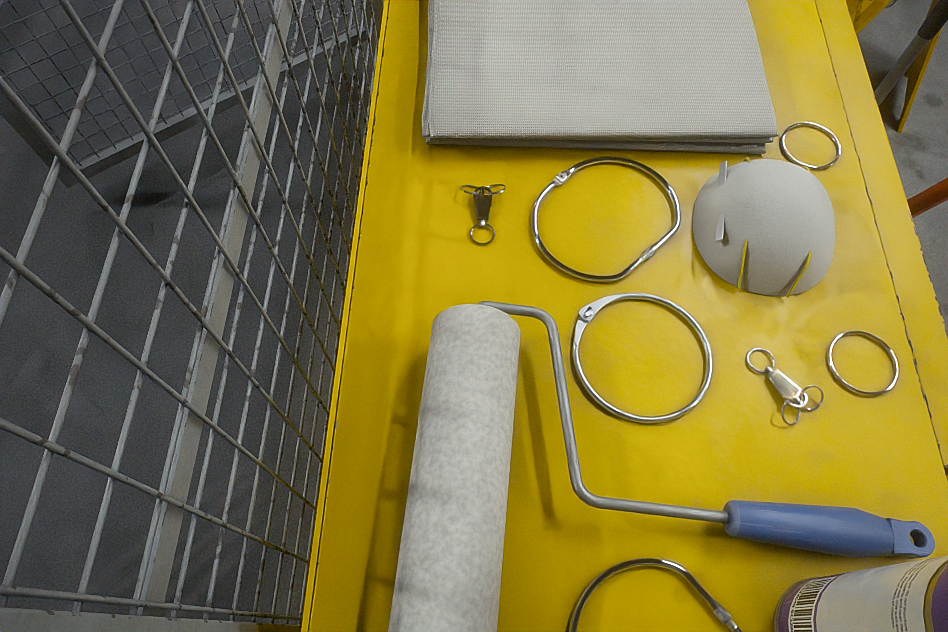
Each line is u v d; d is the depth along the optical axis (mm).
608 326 496
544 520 434
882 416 466
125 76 2106
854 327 496
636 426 462
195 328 1722
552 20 601
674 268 518
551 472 448
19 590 238
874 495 442
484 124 548
